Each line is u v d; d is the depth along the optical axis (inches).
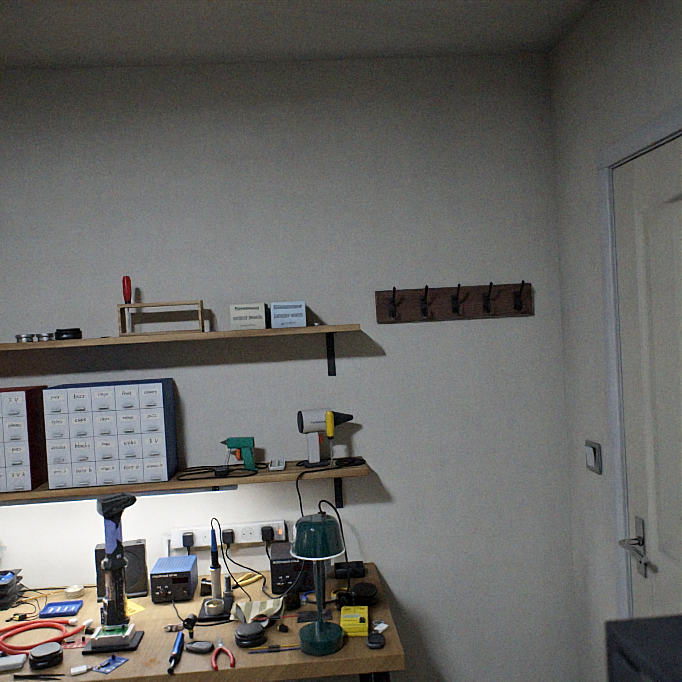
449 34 77.02
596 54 71.52
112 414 74.60
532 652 85.36
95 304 81.25
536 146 84.31
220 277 82.13
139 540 77.87
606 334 71.67
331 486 83.41
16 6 65.09
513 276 84.40
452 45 80.18
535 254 84.53
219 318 82.21
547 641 85.46
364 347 83.38
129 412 74.72
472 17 72.97
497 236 84.19
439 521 84.33
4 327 80.63
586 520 80.77
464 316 83.30
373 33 75.63
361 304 83.27
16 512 81.07
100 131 80.95
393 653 60.46
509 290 83.60
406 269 83.54
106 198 81.12
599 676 79.58
